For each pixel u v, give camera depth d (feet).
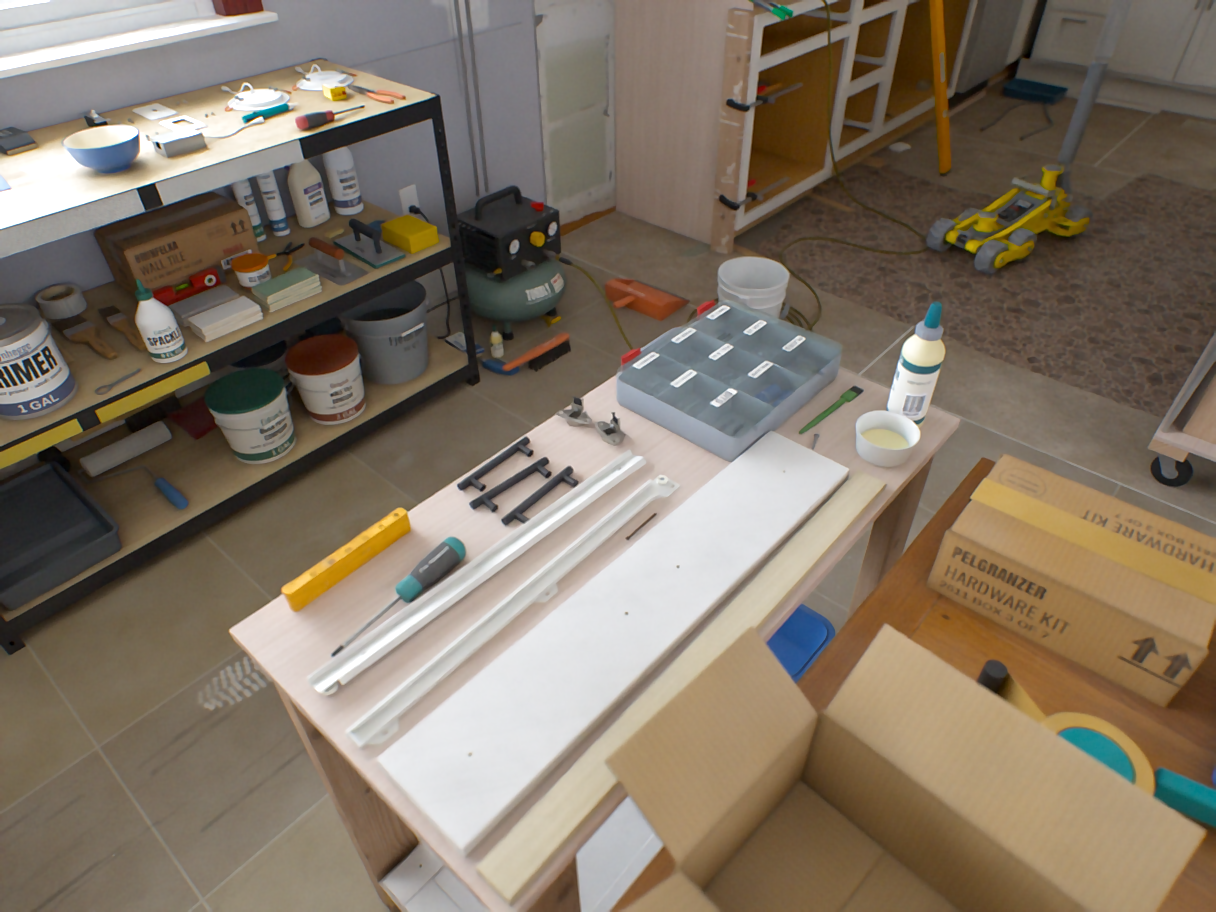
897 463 3.761
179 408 8.071
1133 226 11.641
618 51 10.741
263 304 6.857
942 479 7.583
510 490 3.686
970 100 15.778
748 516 3.455
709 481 3.629
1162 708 2.950
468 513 3.575
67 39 6.442
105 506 7.002
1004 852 2.156
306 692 2.889
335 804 3.977
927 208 12.187
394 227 7.694
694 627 3.060
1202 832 1.998
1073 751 2.169
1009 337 9.432
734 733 2.341
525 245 8.883
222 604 6.535
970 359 9.101
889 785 2.391
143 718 5.754
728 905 2.434
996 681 2.859
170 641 6.262
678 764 2.241
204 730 5.677
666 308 9.773
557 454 3.876
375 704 2.849
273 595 6.601
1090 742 2.660
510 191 9.003
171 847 5.061
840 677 3.065
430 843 2.479
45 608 6.236
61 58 6.133
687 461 3.827
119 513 6.934
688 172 10.957
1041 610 3.079
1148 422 8.202
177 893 4.853
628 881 4.323
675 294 10.293
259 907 4.788
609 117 11.271
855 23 10.914
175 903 4.810
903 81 14.996
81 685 5.968
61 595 6.288
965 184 12.876
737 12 9.208
